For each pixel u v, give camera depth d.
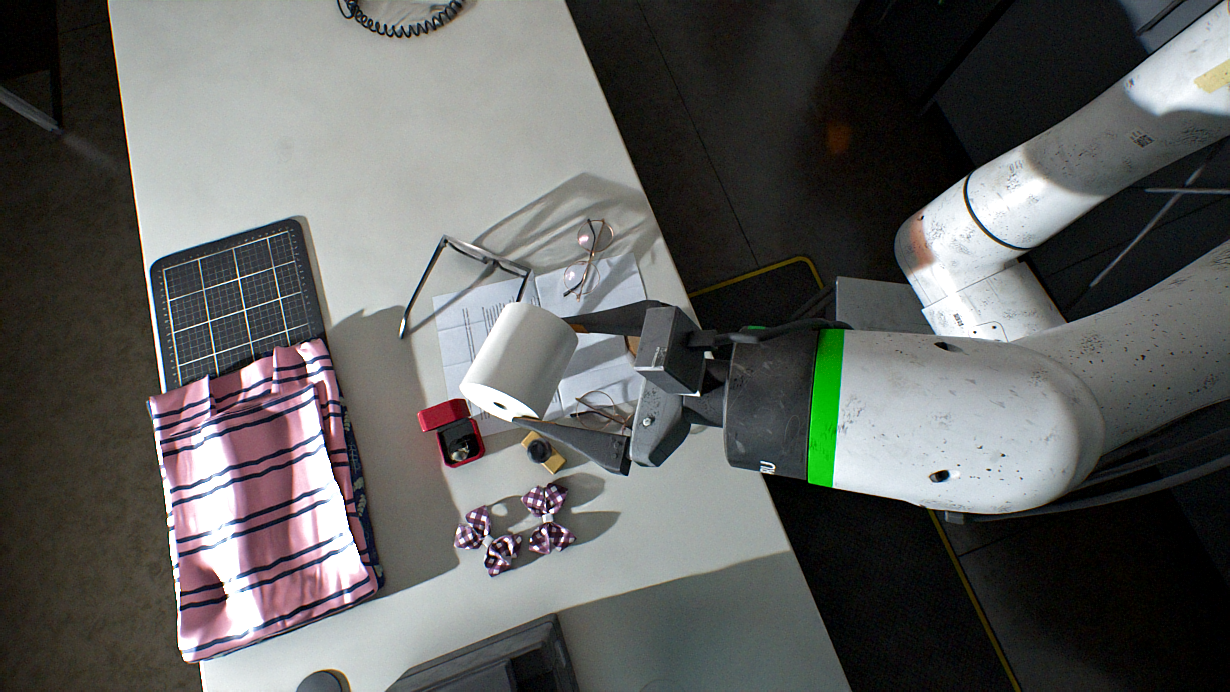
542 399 0.413
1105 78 1.265
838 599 1.474
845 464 0.304
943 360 0.291
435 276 0.752
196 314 0.734
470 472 0.683
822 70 1.937
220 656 0.618
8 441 1.595
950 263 0.698
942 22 1.662
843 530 1.520
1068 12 1.294
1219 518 1.425
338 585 0.626
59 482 1.565
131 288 1.720
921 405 0.283
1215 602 1.475
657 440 0.360
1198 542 1.465
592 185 0.789
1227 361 0.349
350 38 0.857
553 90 0.832
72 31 1.981
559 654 0.561
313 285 0.745
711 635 0.635
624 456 0.375
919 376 0.289
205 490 0.660
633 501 0.674
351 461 0.675
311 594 0.621
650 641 0.633
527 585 0.649
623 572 0.652
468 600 0.644
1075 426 0.257
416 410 0.703
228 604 0.619
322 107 0.824
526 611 0.641
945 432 0.277
